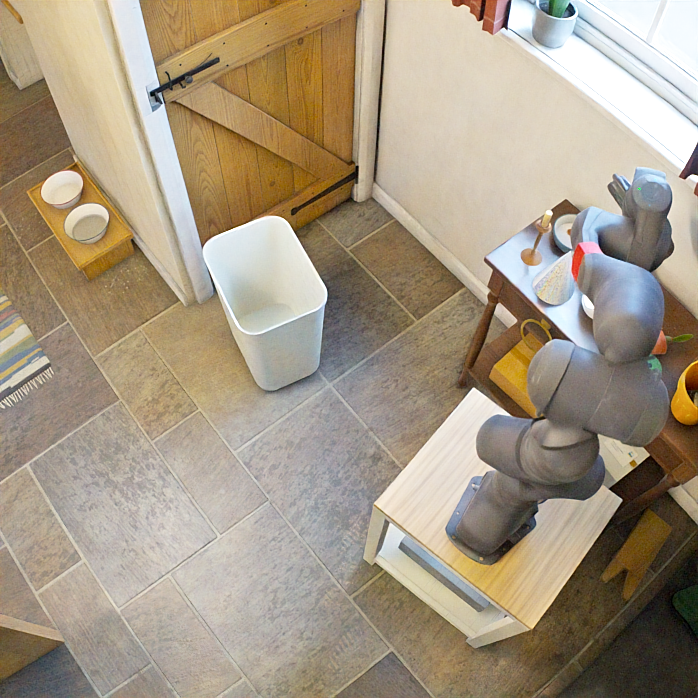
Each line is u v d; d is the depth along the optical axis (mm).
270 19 1845
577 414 976
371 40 2155
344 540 2255
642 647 2081
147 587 2167
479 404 1711
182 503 2299
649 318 959
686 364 1672
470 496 1594
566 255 1641
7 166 2980
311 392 2495
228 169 2253
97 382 2496
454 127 2198
